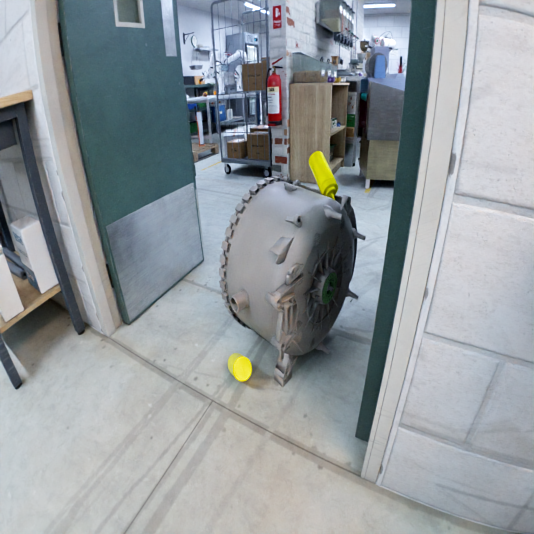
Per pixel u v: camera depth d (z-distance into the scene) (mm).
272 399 997
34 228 1071
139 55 1130
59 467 787
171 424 928
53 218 1136
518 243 394
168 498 743
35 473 759
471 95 362
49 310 1444
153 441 878
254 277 924
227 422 932
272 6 2498
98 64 975
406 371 580
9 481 718
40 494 710
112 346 1225
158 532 673
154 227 1382
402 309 535
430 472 642
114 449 851
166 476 791
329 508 714
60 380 1067
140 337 1269
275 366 1116
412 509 687
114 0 966
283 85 2743
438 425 584
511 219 388
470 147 386
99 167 1066
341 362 1115
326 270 989
